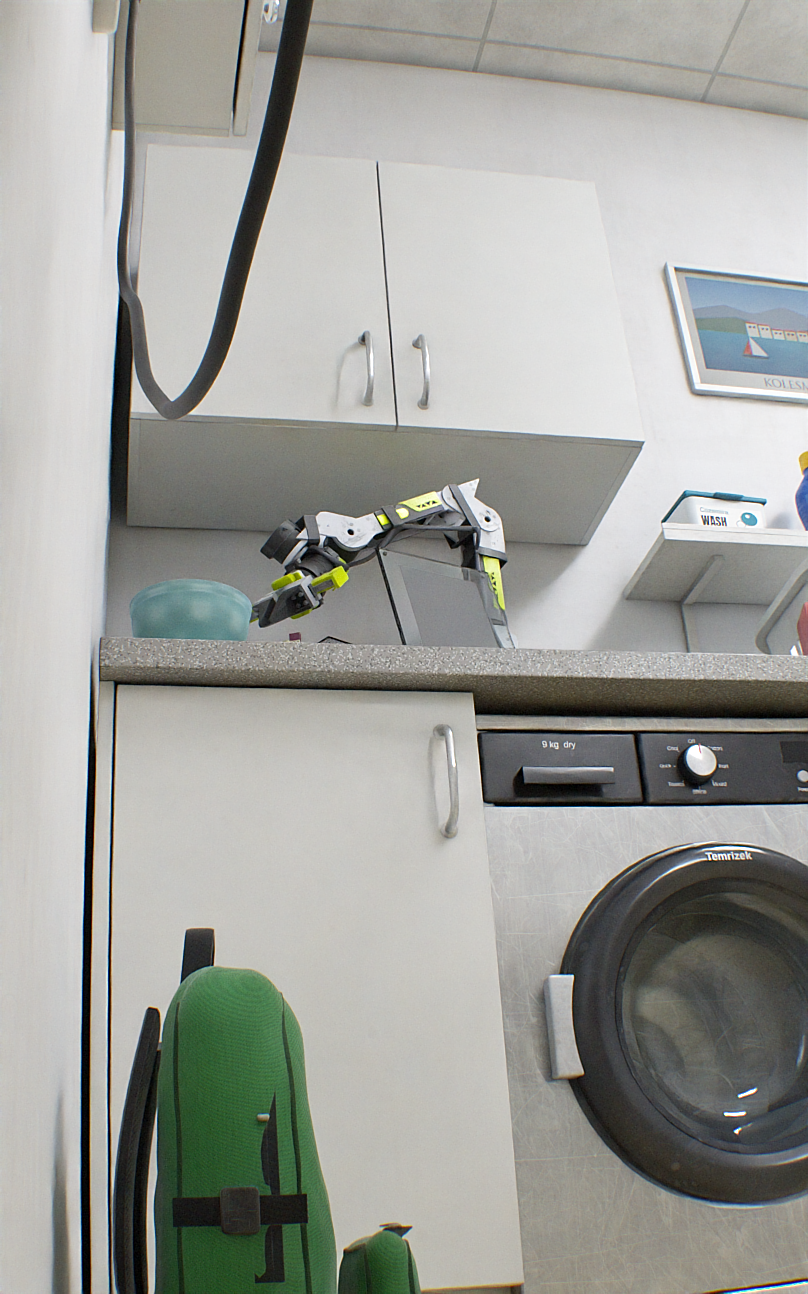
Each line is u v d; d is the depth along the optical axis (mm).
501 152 3065
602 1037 1524
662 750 1764
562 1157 1497
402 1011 1517
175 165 2392
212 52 1362
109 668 1614
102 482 1853
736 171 3194
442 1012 1525
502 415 2249
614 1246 1457
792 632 2214
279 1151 898
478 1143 1460
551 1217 1462
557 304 2392
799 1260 1480
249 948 1520
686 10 3036
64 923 1087
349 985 1521
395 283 2346
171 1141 908
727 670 1761
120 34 1330
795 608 2193
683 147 3198
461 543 2218
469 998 1538
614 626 2509
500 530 2205
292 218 2377
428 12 3020
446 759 1674
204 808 1589
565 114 3174
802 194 3202
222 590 1742
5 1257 540
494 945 1573
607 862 1680
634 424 2292
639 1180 1498
